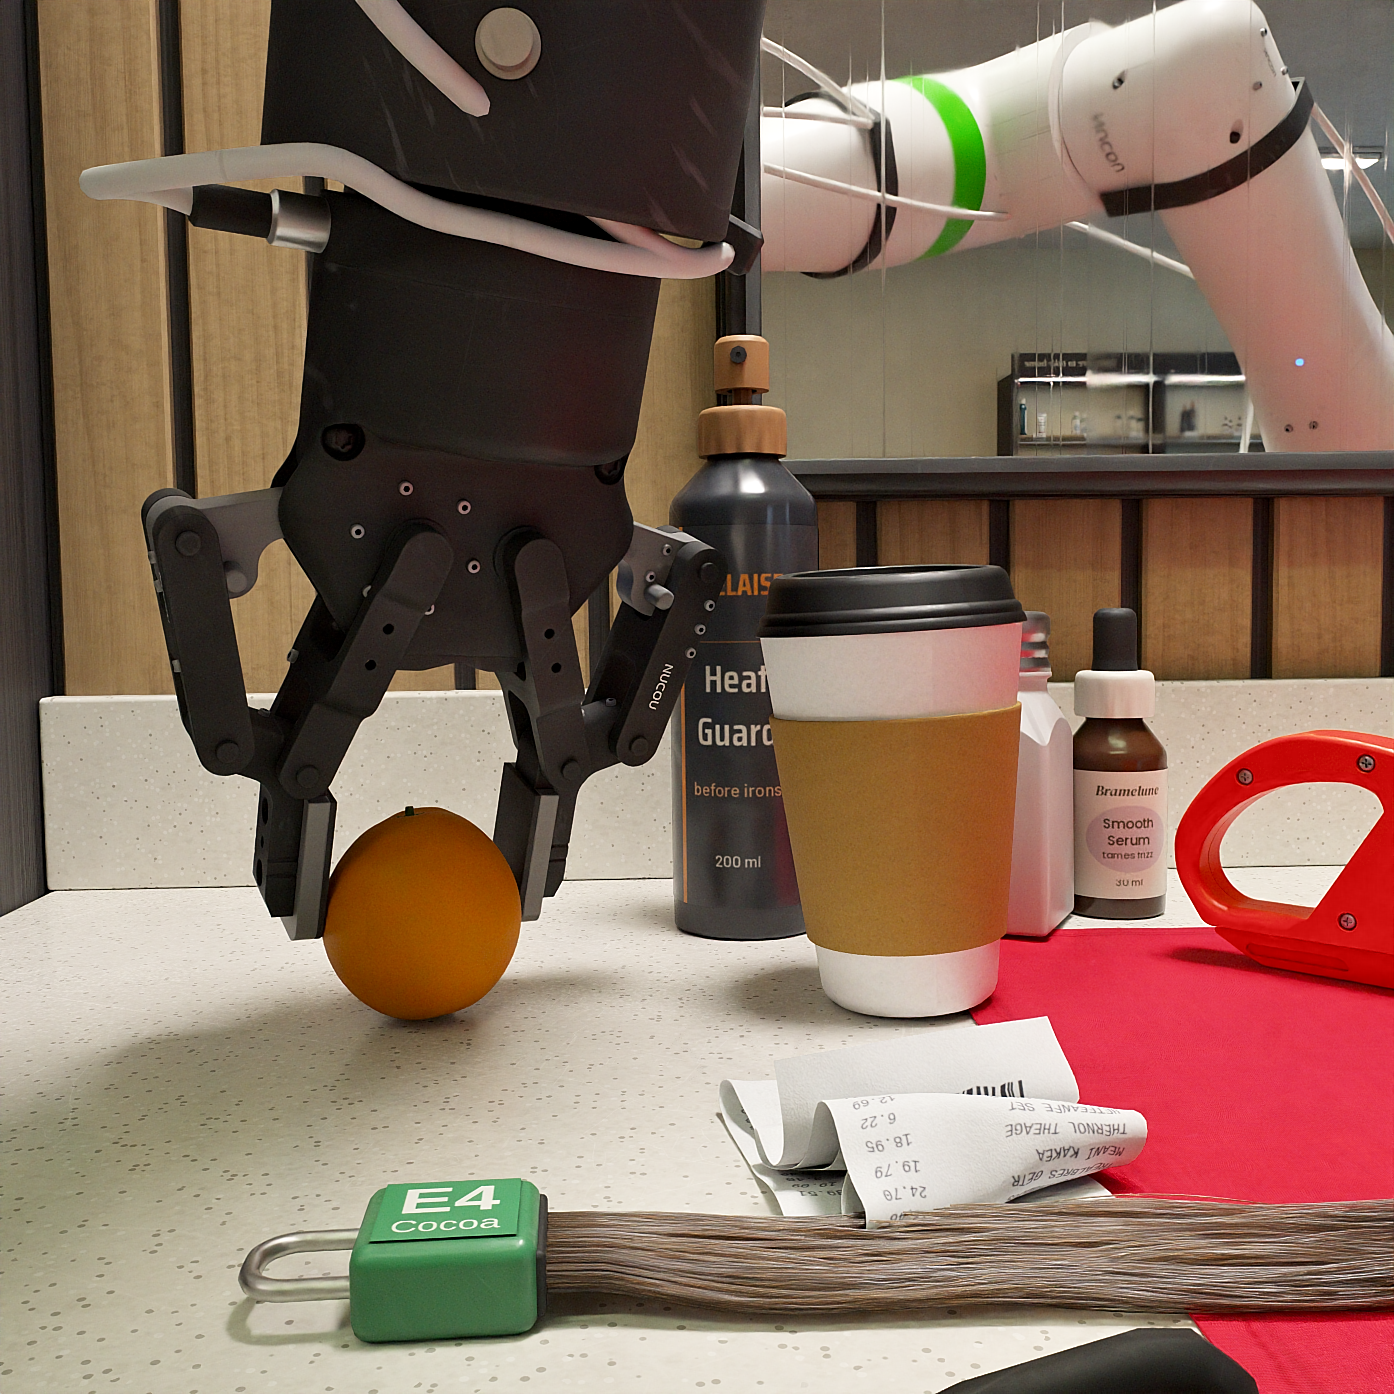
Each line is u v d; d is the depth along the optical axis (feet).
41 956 1.342
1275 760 1.192
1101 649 1.458
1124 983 1.189
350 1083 0.974
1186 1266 0.660
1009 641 1.076
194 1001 1.182
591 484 1.067
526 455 0.946
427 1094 0.951
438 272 0.894
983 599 1.057
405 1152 0.850
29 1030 1.106
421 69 0.803
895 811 1.053
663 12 0.843
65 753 1.643
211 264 1.645
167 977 1.260
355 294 0.920
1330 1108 0.897
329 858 1.072
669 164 0.884
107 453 1.655
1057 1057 0.815
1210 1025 1.072
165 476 1.659
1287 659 1.726
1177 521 1.710
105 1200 0.786
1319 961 1.202
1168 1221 0.693
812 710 1.074
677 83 0.867
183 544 0.932
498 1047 1.050
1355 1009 1.104
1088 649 1.717
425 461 0.999
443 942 1.055
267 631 1.676
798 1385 0.592
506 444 0.934
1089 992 1.164
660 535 1.136
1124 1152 0.769
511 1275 0.627
